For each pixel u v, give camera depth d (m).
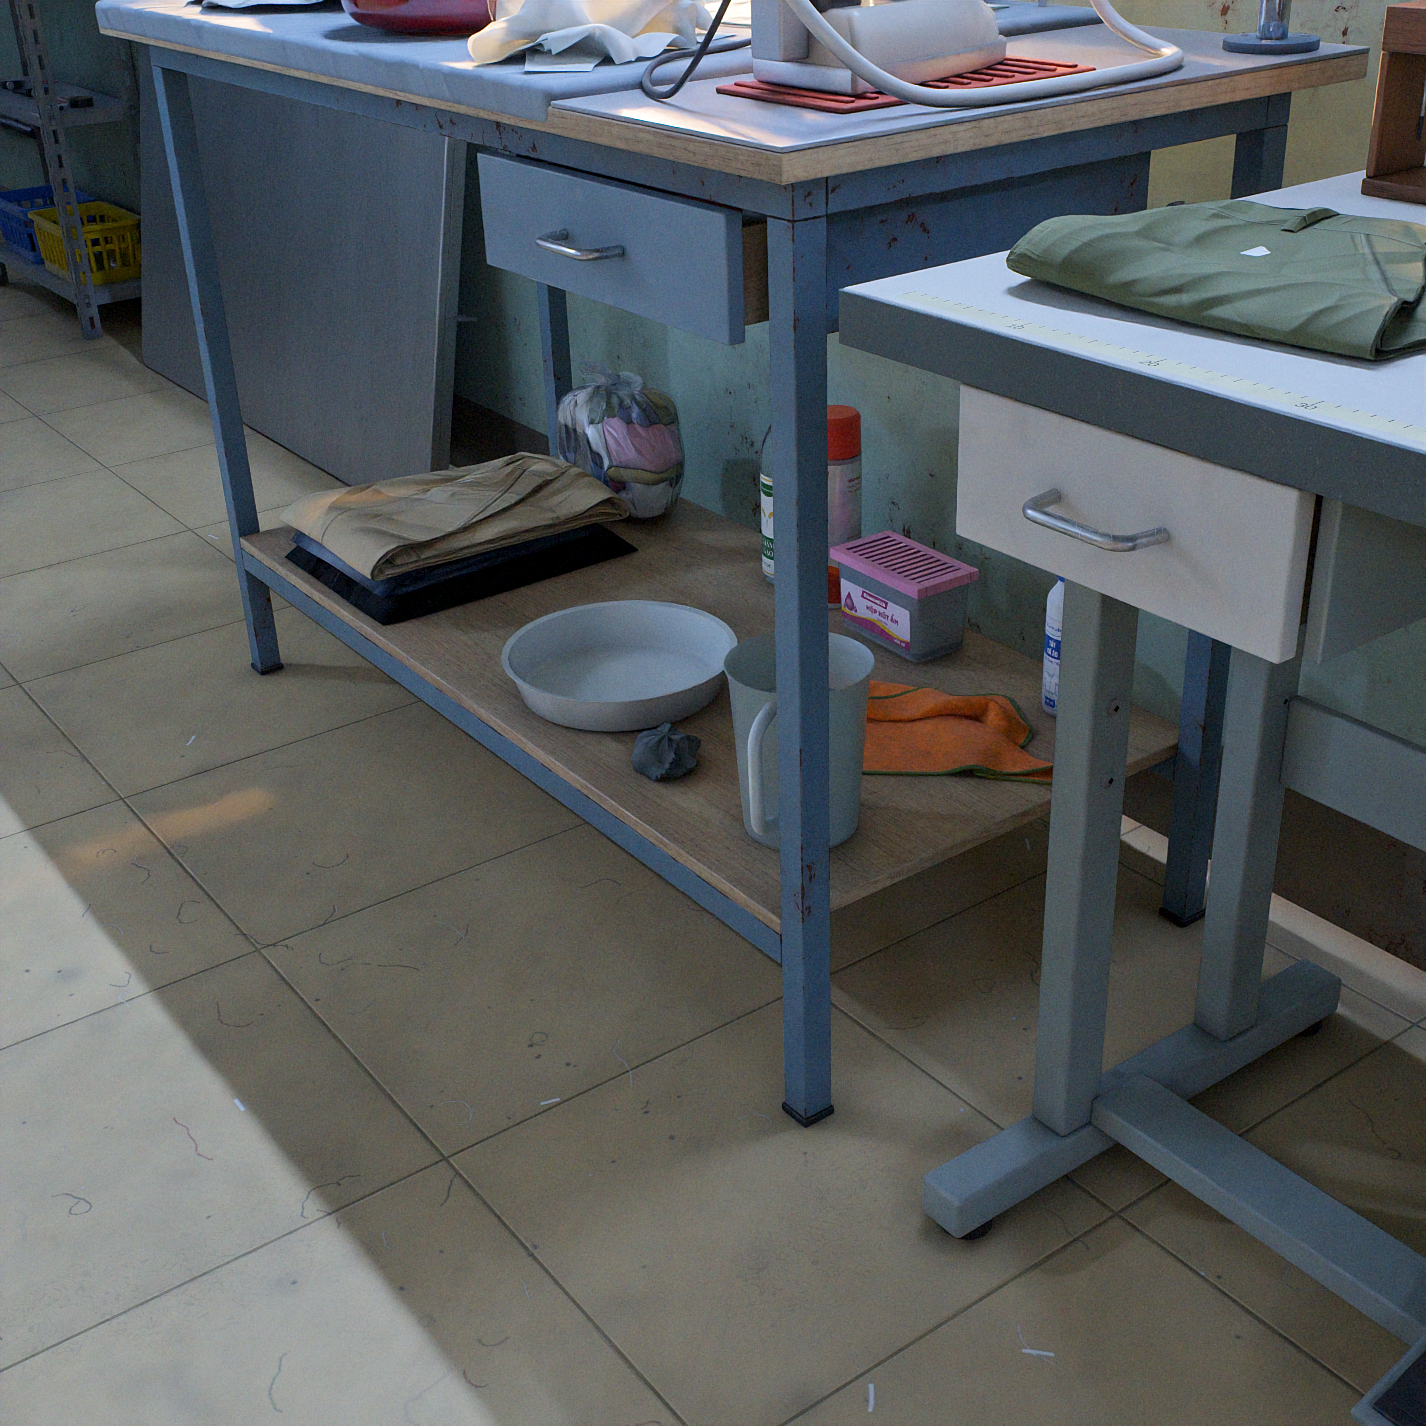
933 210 1.335
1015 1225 1.443
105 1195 1.513
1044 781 1.675
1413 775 1.349
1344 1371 1.300
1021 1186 1.440
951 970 1.756
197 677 2.411
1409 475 0.824
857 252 1.306
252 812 2.082
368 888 1.927
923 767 1.707
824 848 1.444
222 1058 1.673
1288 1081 1.590
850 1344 1.339
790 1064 1.547
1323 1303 1.359
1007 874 1.907
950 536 2.107
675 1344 1.345
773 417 1.286
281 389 3.231
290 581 2.210
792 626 1.345
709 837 1.611
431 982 1.769
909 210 1.322
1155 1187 1.477
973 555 2.084
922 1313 1.364
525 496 2.187
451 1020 1.713
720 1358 1.332
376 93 1.551
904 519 2.168
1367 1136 1.522
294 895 1.919
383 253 2.846
